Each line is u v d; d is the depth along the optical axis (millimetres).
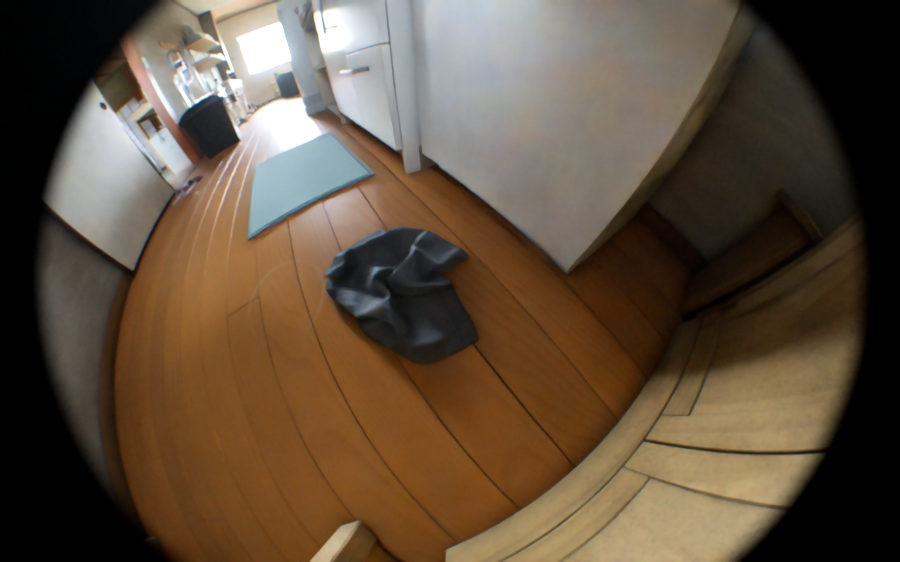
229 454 159
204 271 349
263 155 703
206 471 121
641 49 59
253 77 1960
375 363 278
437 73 249
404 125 393
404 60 260
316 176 522
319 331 297
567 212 238
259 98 2431
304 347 281
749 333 109
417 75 286
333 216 433
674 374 198
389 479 190
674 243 394
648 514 57
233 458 157
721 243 271
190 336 258
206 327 275
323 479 177
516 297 337
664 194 364
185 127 555
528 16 96
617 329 305
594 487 131
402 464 204
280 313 308
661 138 99
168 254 384
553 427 230
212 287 326
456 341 294
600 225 206
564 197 229
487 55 167
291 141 754
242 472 148
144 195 385
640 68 73
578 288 348
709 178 238
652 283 358
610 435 207
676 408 145
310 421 223
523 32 115
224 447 163
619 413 230
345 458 200
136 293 285
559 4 68
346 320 310
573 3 60
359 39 239
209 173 719
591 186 189
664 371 231
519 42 128
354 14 183
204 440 156
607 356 281
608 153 150
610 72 94
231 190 551
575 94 135
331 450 204
